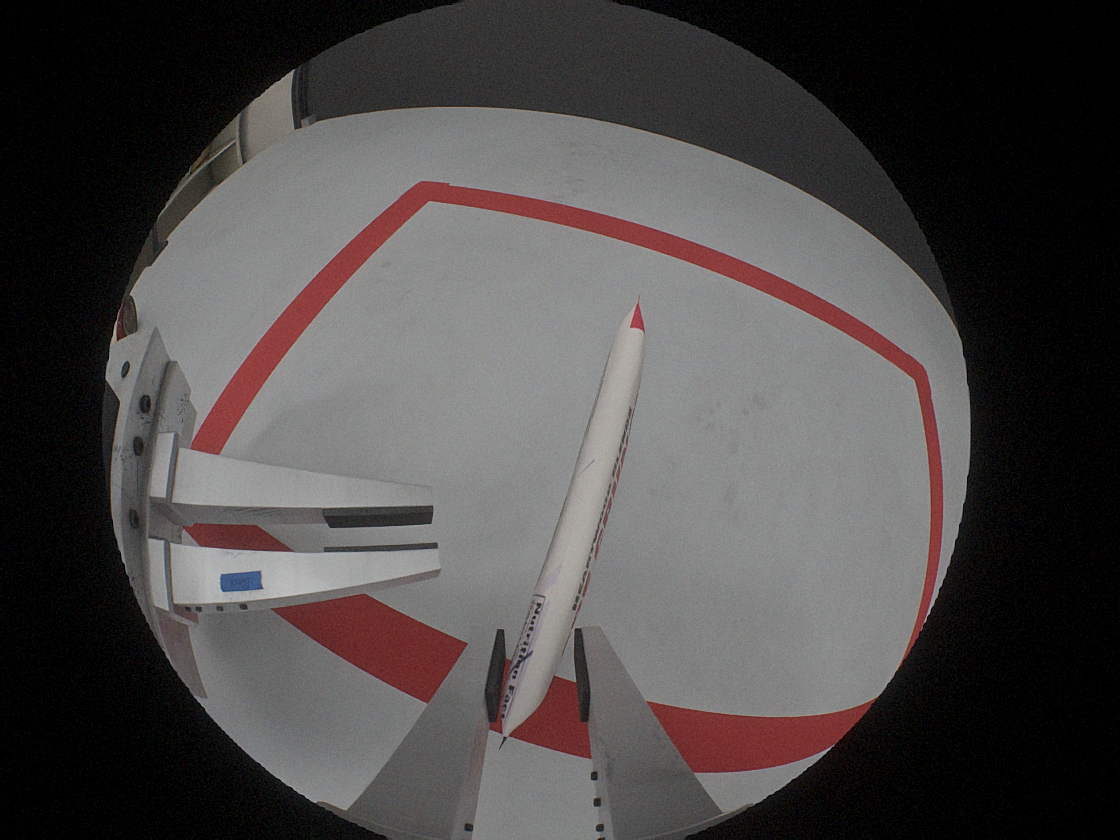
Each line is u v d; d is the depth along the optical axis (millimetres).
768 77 324
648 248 348
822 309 327
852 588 197
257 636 176
